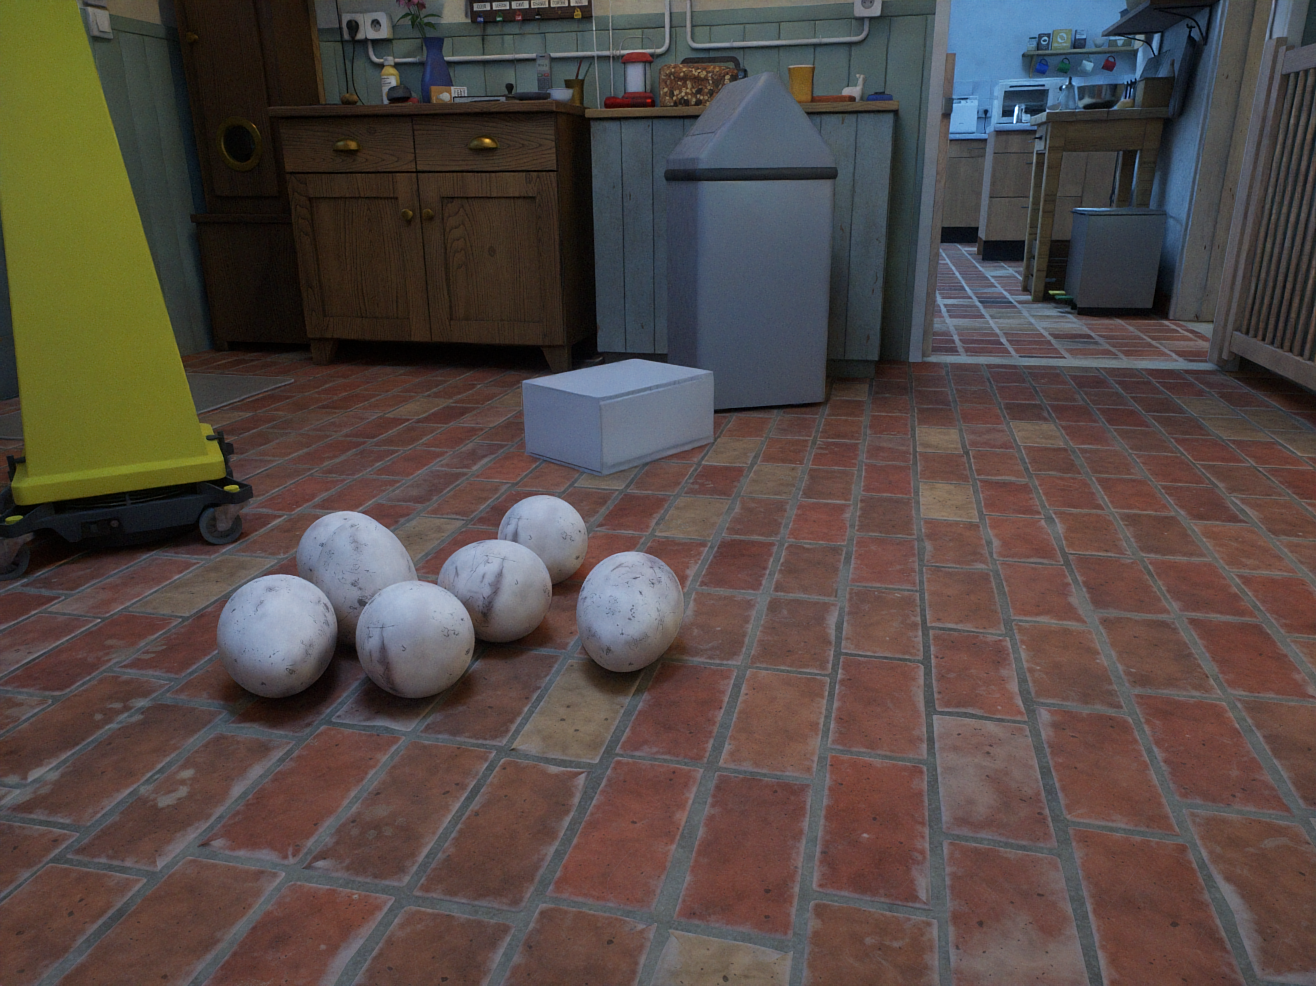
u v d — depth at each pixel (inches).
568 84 122.39
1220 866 35.16
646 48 124.10
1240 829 37.11
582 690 47.32
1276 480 78.03
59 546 66.79
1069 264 176.50
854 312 114.29
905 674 48.53
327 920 33.00
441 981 30.45
